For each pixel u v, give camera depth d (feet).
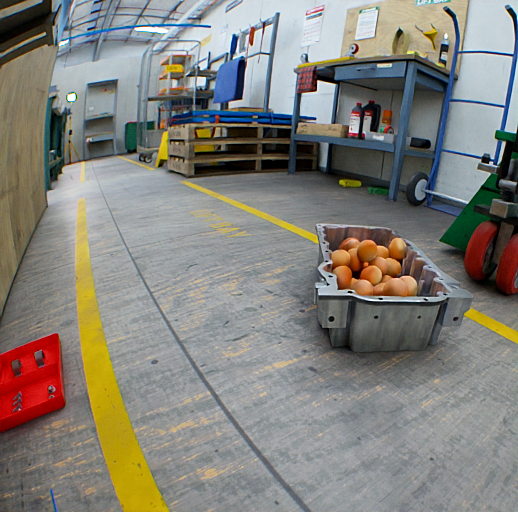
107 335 1.629
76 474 0.877
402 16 5.796
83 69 11.810
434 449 1.331
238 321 1.970
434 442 1.365
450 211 6.010
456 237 3.512
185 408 1.315
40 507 0.676
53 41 0.723
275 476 1.121
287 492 1.072
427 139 6.290
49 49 1.916
